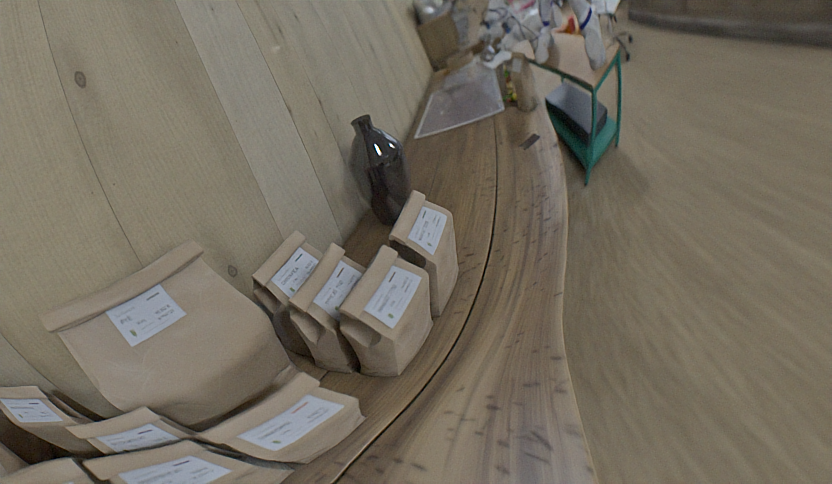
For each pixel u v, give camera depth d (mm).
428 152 996
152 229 508
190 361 277
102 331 297
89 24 605
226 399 225
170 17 738
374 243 673
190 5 792
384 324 232
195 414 192
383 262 326
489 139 747
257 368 289
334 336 283
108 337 291
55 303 346
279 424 96
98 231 452
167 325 330
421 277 288
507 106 827
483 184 571
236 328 338
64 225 424
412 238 359
